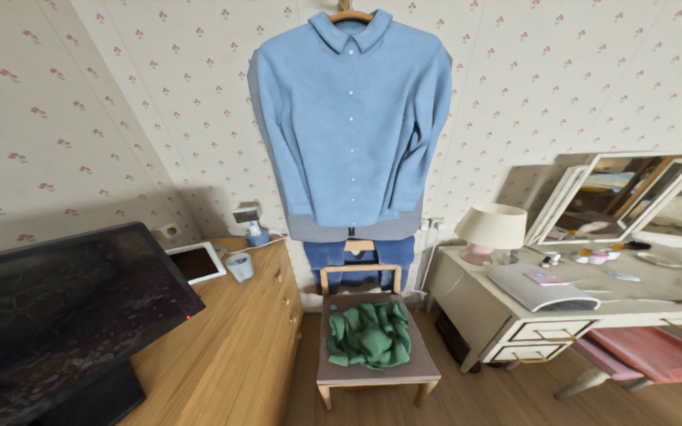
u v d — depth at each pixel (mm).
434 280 997
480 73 557
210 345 356
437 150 676
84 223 457
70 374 248
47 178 403
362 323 699
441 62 408
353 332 679
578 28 509
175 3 466
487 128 640
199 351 346
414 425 689
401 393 782
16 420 219
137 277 286
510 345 619
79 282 238
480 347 689
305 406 753
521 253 820
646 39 525
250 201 768
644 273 665
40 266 210
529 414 706
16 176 364
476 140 660
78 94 463
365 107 455
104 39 498
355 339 645
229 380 386
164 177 680
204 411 315
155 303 314
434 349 950
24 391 219
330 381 564
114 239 256
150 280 301
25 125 379
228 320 410
